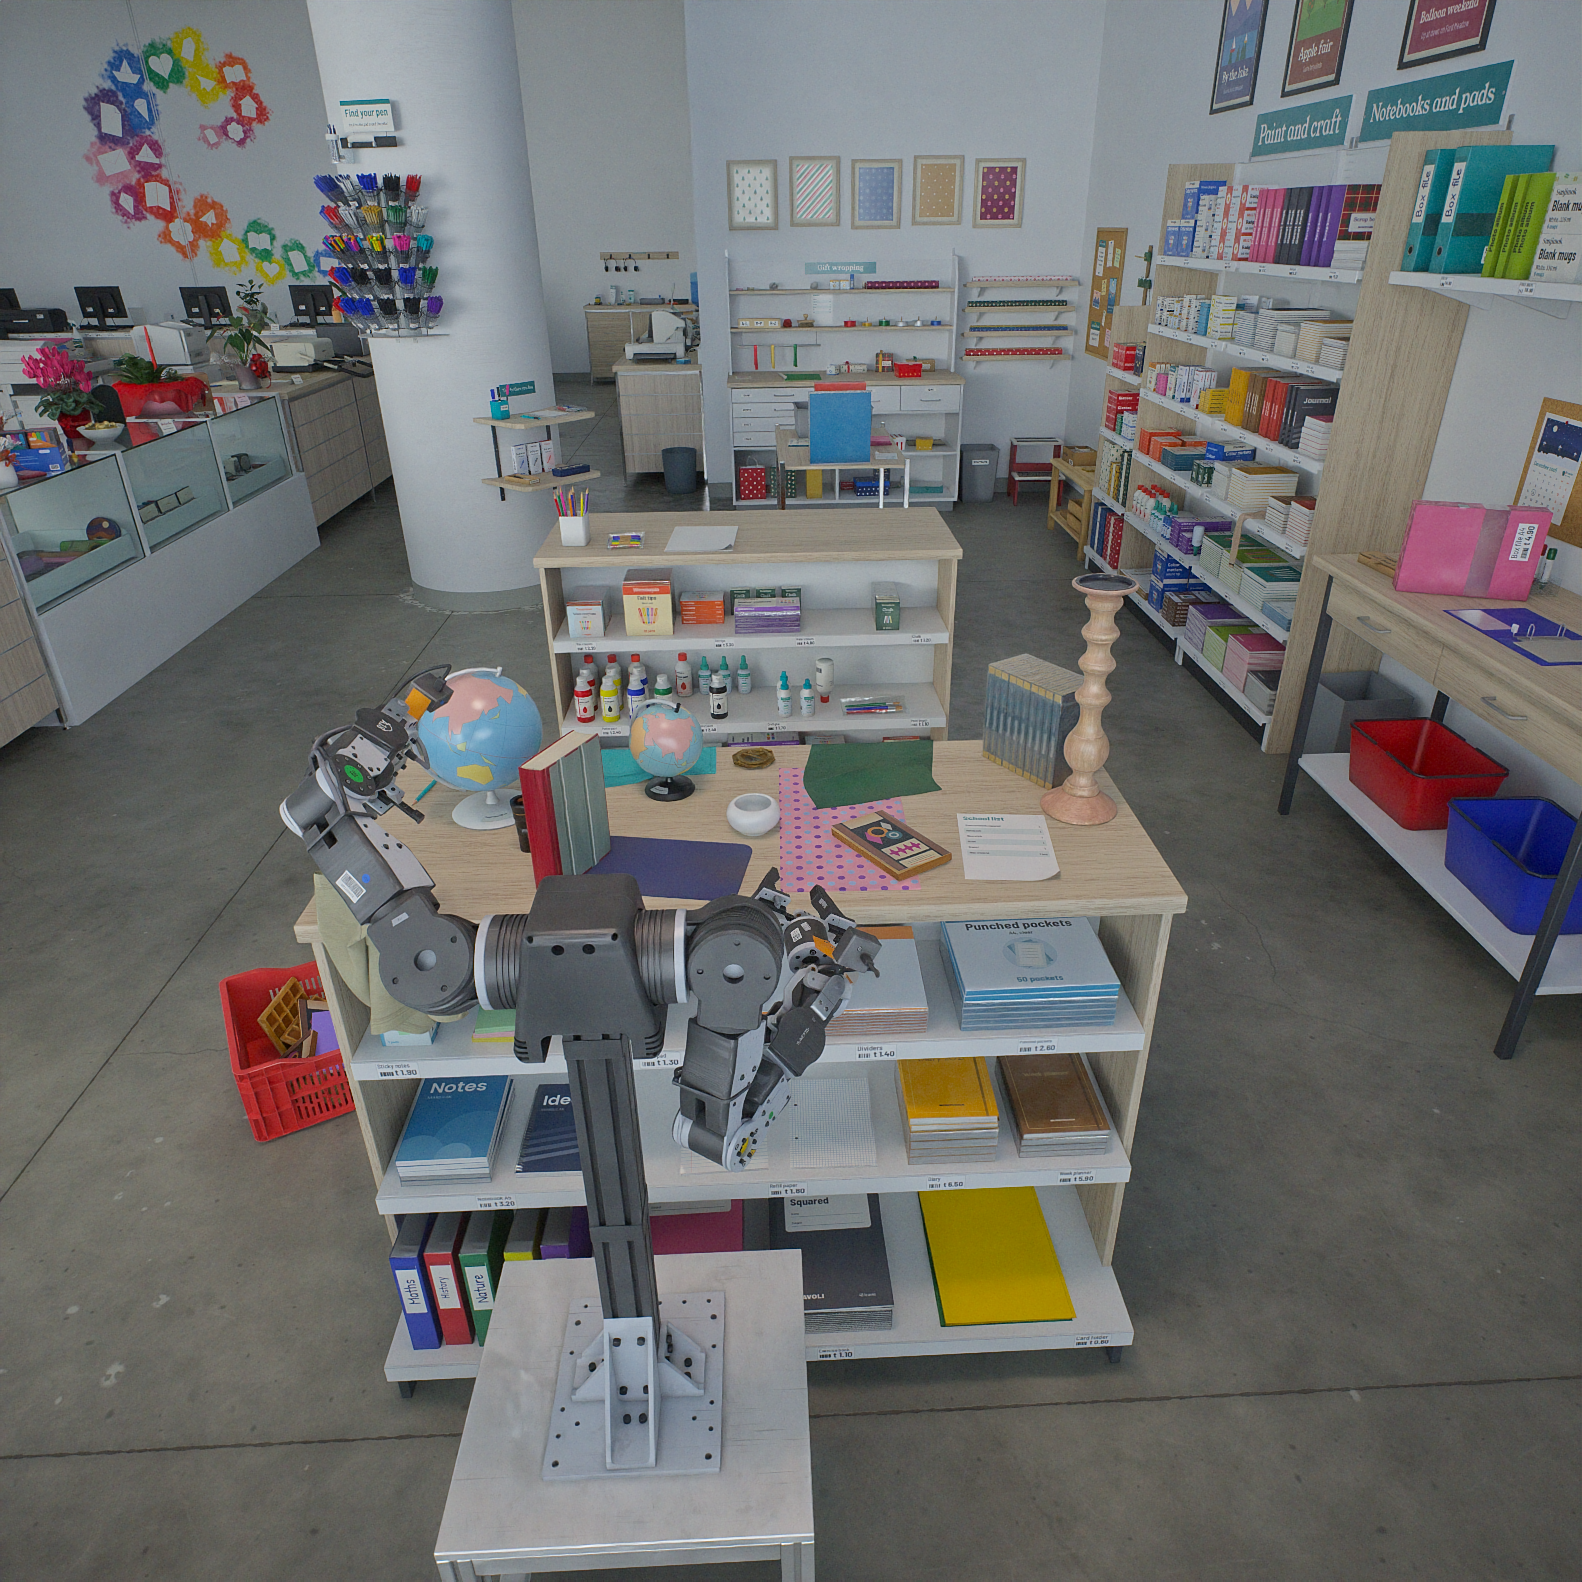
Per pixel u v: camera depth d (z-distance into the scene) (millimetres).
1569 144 3056
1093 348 7367
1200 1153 2416
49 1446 1855
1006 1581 1659
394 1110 1888
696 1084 1150
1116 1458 1822
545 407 5690
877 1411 1898
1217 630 4673
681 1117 1184
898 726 3579
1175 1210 2278
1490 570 2999
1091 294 7364
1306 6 4446
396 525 7561
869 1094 1979
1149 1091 2589
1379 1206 2283
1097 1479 1792
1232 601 4451
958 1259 2019
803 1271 1936
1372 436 3672
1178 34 5793
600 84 12952
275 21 12522
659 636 3465
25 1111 2561
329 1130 2499
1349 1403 1904
